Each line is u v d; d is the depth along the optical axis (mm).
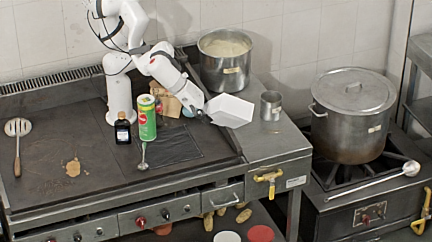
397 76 4239
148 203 3324
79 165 3220
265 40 3929
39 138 3355
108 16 3193
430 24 4070
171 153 3282
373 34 4167
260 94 3609
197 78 3583
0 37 3390
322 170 4315
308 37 4017
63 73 3547
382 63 4302
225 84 3576
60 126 3420
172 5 3628
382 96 3794
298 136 3375
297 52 4043
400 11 4069
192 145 3323
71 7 3443
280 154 3283
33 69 3536
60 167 3210
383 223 3918
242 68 3558
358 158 3845
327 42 4081
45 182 3139
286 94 4166
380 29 4166
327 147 3856
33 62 3517
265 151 3297
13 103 3444
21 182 3137
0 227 2947
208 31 3777
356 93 3811
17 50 3455
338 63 4184
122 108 3388
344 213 3763
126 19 3019
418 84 4272
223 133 3383
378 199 3802
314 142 3931
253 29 3866
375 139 3810
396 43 4175
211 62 3528
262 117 3458
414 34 4065
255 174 3286
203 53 3537
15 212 3017
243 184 3292
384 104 3752
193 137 3366
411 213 3961
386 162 4357
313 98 3853
